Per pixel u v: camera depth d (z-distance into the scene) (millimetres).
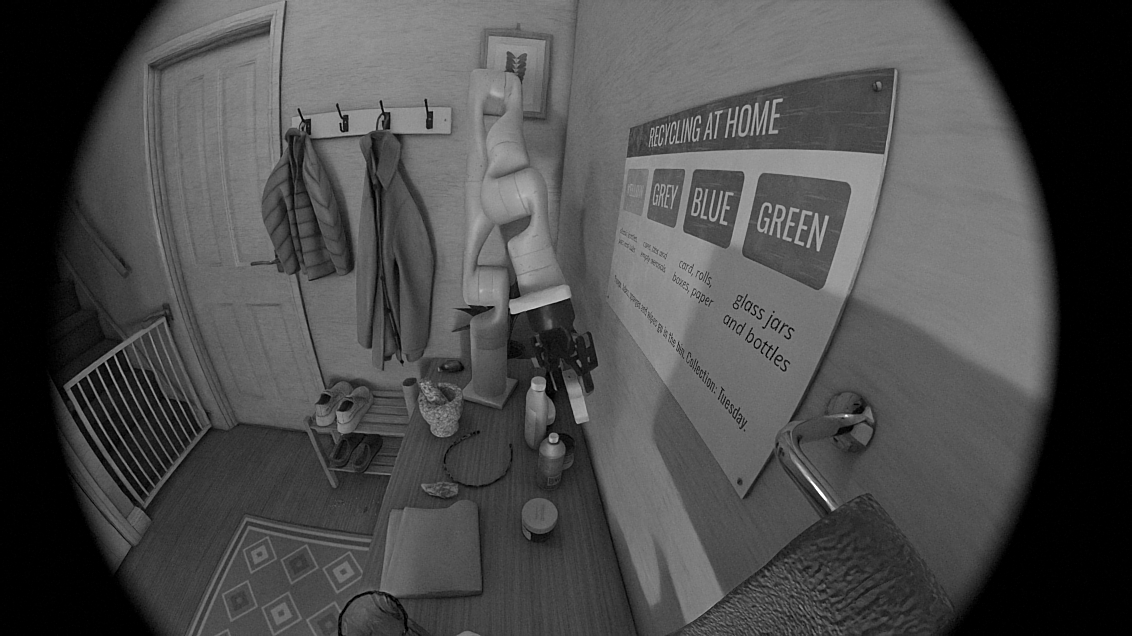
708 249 281
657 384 387
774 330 201
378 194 943
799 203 175
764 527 192
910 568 53
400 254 1073
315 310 1234
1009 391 58
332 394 1215
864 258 135
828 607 66
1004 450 56
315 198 908
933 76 74
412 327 1158
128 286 991
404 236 1091
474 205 632
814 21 133
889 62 95
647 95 406
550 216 1198
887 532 66
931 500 85
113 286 963
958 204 79
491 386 797
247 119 907
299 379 1446
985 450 65
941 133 80
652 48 376
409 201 1028
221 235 1076
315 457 1442
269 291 1225
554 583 427
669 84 341
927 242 98
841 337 151
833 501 90
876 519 71
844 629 57
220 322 1245
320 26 774
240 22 668
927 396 97
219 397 1379
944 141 80
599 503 570
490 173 474
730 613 111
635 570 401
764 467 202
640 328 435
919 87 84
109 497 590
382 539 453
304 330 1248
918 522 88
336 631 755
